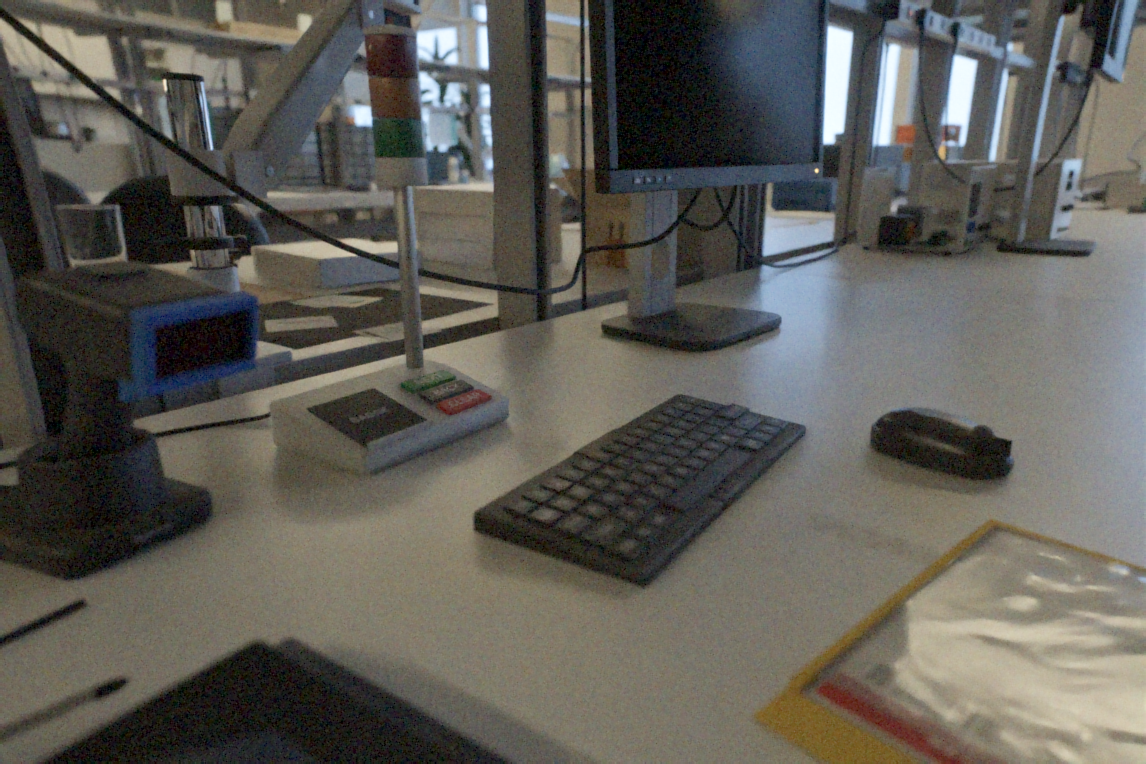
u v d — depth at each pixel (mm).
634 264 1028
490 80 1033
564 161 5819
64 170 4131
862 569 441
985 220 1851
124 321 377
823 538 476
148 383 380
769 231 2309
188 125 778
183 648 376
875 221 1938
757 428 623
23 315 412
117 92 8457
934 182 2063
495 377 814
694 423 625
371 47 620
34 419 637
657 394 756
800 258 1721
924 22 1928
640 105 797
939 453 568
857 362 871
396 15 1226
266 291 1303
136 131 4306
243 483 557
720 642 376
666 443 582
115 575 440
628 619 393
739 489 527
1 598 424
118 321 377
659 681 348
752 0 934
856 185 1999
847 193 2017
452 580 429
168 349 389
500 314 1116
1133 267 1542
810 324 1063
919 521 499
